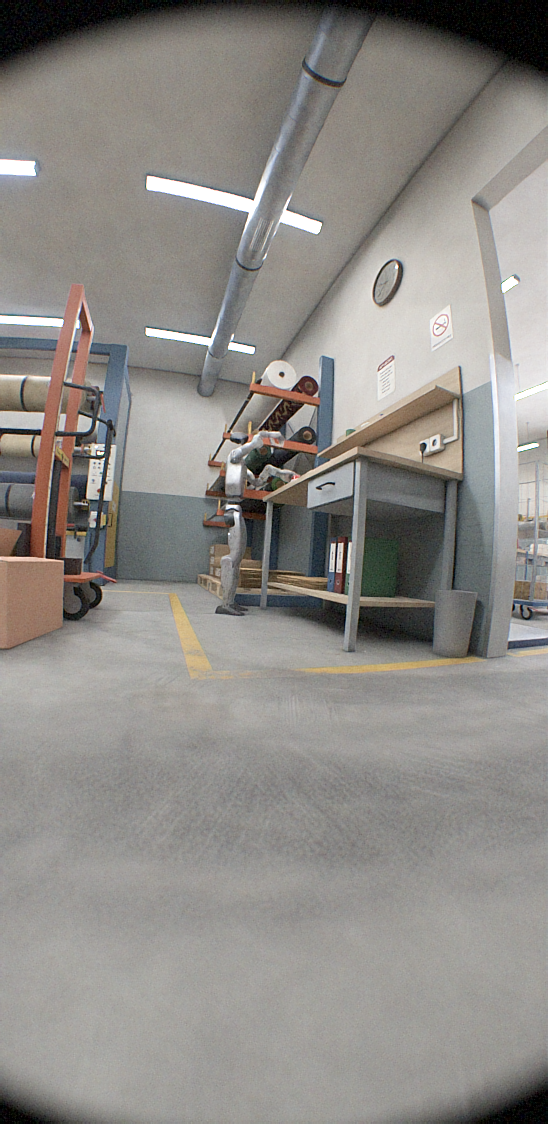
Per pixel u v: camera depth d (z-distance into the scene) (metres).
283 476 2.403
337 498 1.620
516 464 1.434
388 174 1.743
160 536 5.187
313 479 1.891
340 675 1.143
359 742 0.678
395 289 2.039
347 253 2.586
